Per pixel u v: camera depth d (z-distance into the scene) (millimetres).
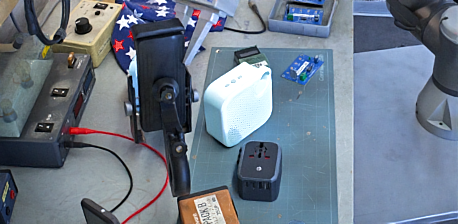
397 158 1072
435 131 1107
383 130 1126
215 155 957
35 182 918
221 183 913
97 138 990
